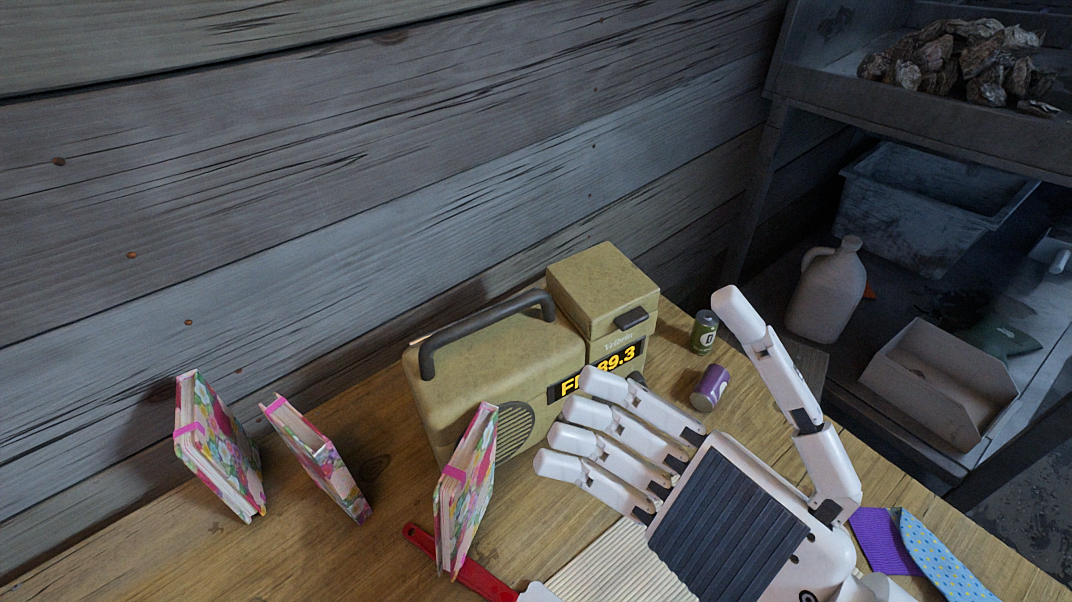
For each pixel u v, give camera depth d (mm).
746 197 1182
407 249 665
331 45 488
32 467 508
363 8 484
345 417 625
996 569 481
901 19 1247
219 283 527
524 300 489
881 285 1490
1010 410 1100
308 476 567
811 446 233
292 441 461
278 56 464
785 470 554
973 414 1154
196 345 546
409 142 587
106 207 436
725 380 615
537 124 705
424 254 689
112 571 504
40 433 496
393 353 749
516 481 553
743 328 225
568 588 470
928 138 828
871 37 1188
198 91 434
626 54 751
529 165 735
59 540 565
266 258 546
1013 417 1152
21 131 384
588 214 895
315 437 440
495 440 481
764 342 229
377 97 536
